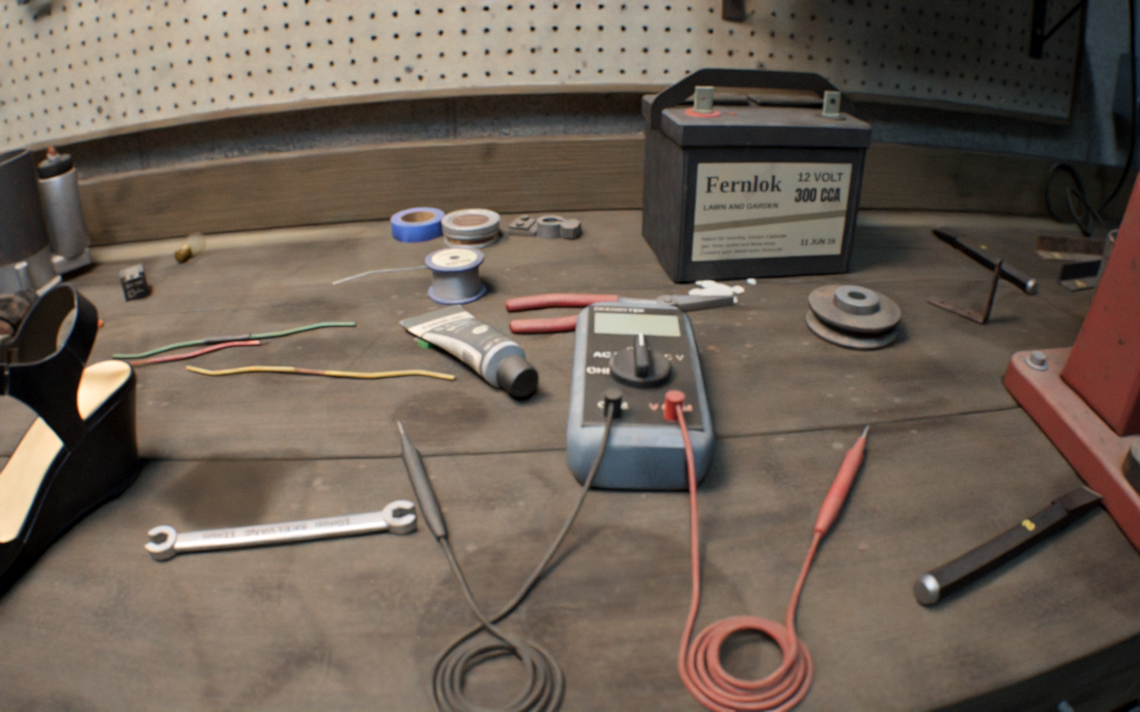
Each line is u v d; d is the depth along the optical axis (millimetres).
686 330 535
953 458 460
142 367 556
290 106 783
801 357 579
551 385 543
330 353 581
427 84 797
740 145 637
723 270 697
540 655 328
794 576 376
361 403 519
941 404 517
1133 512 366
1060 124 883
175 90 754
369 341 598
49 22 678
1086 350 456
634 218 853
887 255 773
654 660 331
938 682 304
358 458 469
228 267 738
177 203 802
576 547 399
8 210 613
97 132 756
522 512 424
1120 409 418
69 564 355
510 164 834
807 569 376
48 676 282
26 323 373
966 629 332
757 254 695
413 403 521
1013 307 666
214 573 366
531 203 860
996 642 321
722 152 640
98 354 573
